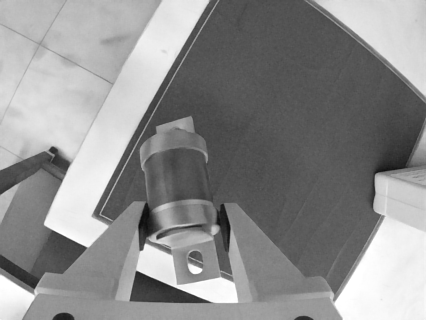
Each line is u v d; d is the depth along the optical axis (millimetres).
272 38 410
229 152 419
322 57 426
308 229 454
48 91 1151
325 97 433
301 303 92
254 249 139
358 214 467
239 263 135
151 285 979
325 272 470
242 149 422
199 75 400
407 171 447
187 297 1005
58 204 391
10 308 401
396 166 470
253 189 431
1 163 1149
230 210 184
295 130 431
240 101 413
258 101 417
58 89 1157
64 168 1198
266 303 92
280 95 422
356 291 489
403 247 497
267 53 412
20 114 1142
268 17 406
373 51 438
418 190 370
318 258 464
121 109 390
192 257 428
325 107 435
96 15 1146
